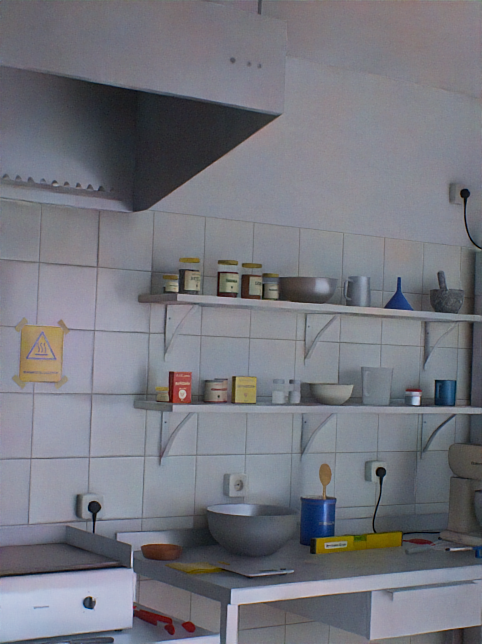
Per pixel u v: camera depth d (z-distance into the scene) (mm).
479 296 4667
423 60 4211
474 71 4341
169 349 3911
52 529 3567
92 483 3770
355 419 4389
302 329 4248
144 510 3878
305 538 4073
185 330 3968
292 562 3731
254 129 3272
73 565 3210
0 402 3593
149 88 2936
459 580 3766
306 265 4259
